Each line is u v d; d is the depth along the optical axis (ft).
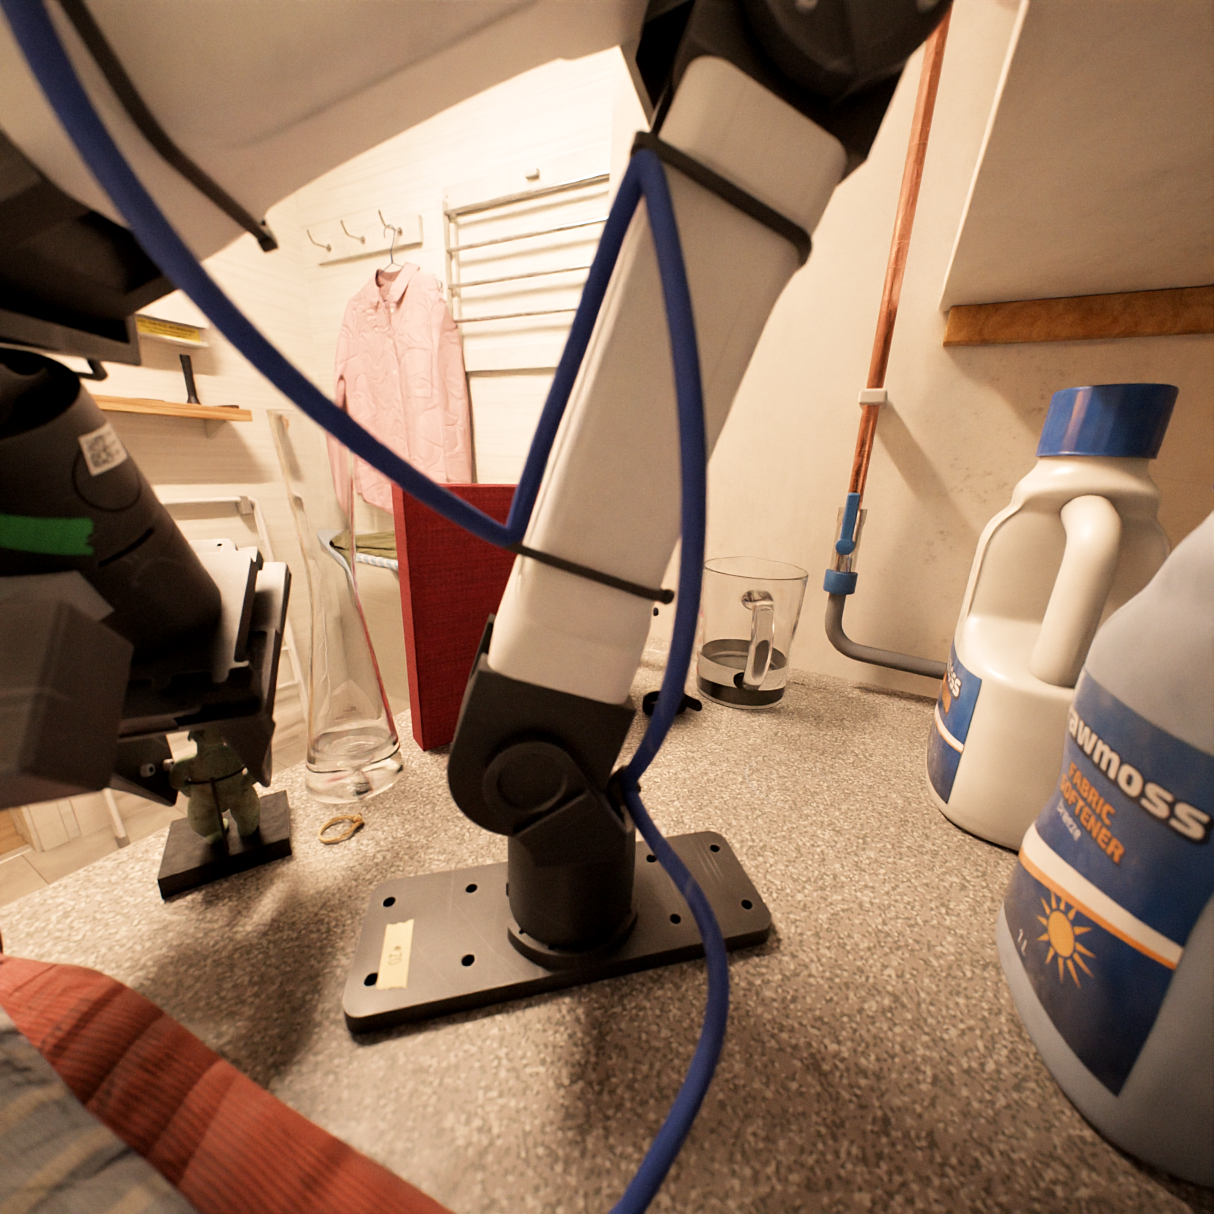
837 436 1.715
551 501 0.570
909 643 1.763
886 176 1.491
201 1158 0.453
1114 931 0.576
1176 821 0.512
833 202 1.566
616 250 0.478
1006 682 0.983
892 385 1.607
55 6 0.368
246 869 0.906
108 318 0.568
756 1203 0.527
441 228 4.495
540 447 0.525
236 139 0.445
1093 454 0.962
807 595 1.888
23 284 0.465
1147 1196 0.546
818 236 1.605
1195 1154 0.535
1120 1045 0.561
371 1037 0.659
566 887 0.695
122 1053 0.523
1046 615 0.952
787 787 1.219
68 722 0.410
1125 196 0.859
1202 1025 0.510
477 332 4.757
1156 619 0.585
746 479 1.892
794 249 0.521
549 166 3.990
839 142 0.482
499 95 4.107
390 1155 0.549
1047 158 0.769
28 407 0.469
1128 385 0.918
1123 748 0.579
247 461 5.467
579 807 0.602
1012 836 1.026
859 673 1.866
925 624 1.725
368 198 4.986
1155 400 0.912
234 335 0.356
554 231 4.037
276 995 0.704
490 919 0.797
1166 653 0.548
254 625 0.822
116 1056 0.522
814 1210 0.524
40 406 0.473
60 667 0.408
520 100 4.035
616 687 0.610
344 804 1.088
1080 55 0.581
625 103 1.779
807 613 1.904
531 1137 0.569
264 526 5.564
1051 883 0.683
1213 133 0.697
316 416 0.397
